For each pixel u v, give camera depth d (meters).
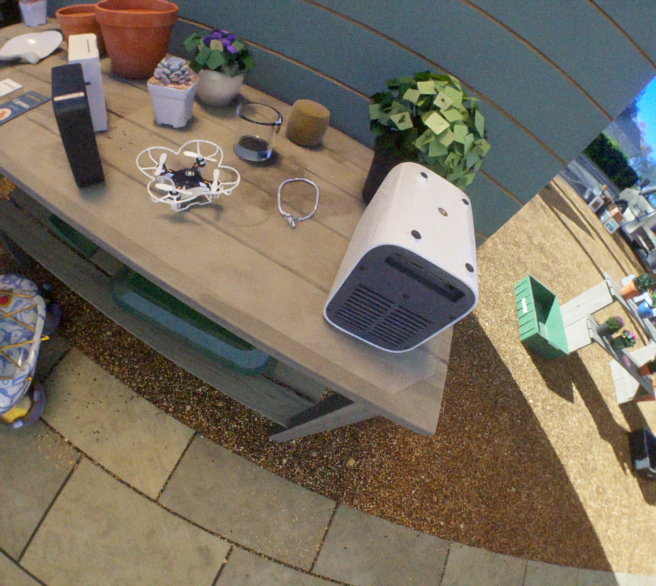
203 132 0.429
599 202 5.988
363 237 0.264
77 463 0.734
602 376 2.200
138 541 0.692
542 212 3.691
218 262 0.319
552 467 1.434
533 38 0.326
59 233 0.757
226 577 0.730
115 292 0.693
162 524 0.749
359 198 0.479
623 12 0.227
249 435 1.015
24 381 0.613
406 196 0.254
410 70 0.450
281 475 0.981
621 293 1.717
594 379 2.099
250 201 0.385
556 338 1.951
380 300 0.271
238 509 0.863
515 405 1.573
